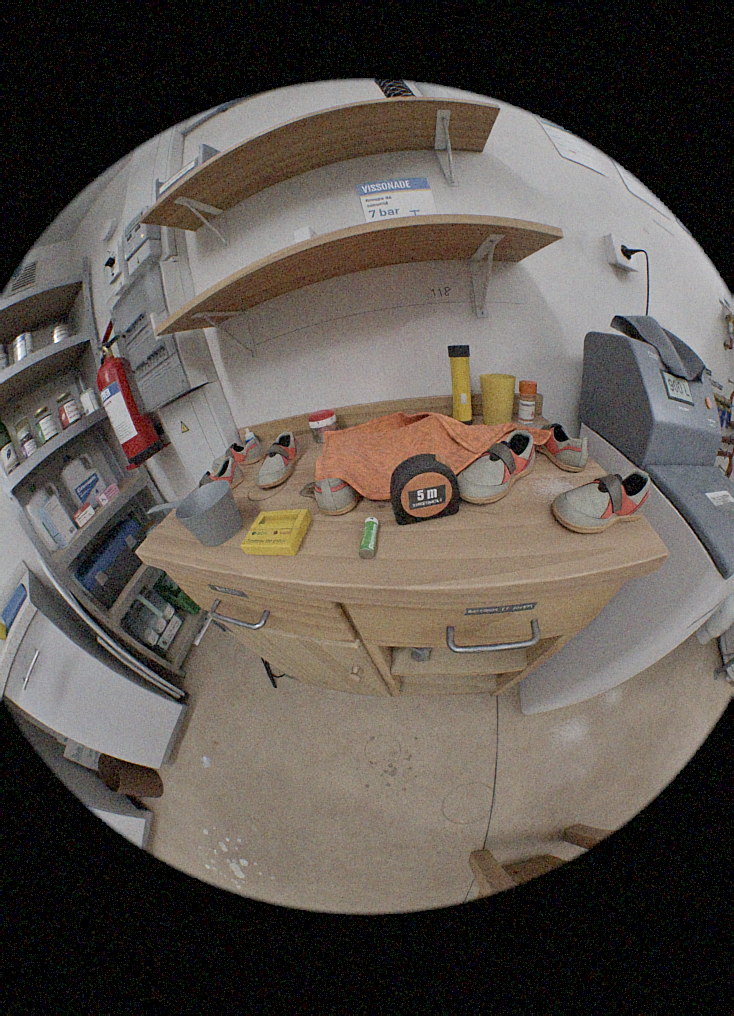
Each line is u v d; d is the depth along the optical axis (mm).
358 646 355
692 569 104
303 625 331
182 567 282
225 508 284
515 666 418
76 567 584
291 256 236
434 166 171
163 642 828
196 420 578
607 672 229
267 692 780
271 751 558
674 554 143
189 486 843
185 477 817
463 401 429
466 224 173
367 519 265
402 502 242
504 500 265
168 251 267
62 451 529
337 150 140
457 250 272
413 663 494
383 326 442
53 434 377
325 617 296
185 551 296
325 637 346
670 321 176
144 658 837
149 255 236
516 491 273
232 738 587
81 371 555
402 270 360
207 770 431
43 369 290
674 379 147
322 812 347
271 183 213
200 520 260
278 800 376
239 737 596
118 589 649
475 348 433
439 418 390
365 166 192
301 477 407
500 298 353
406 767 486
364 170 201
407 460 248
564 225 181
